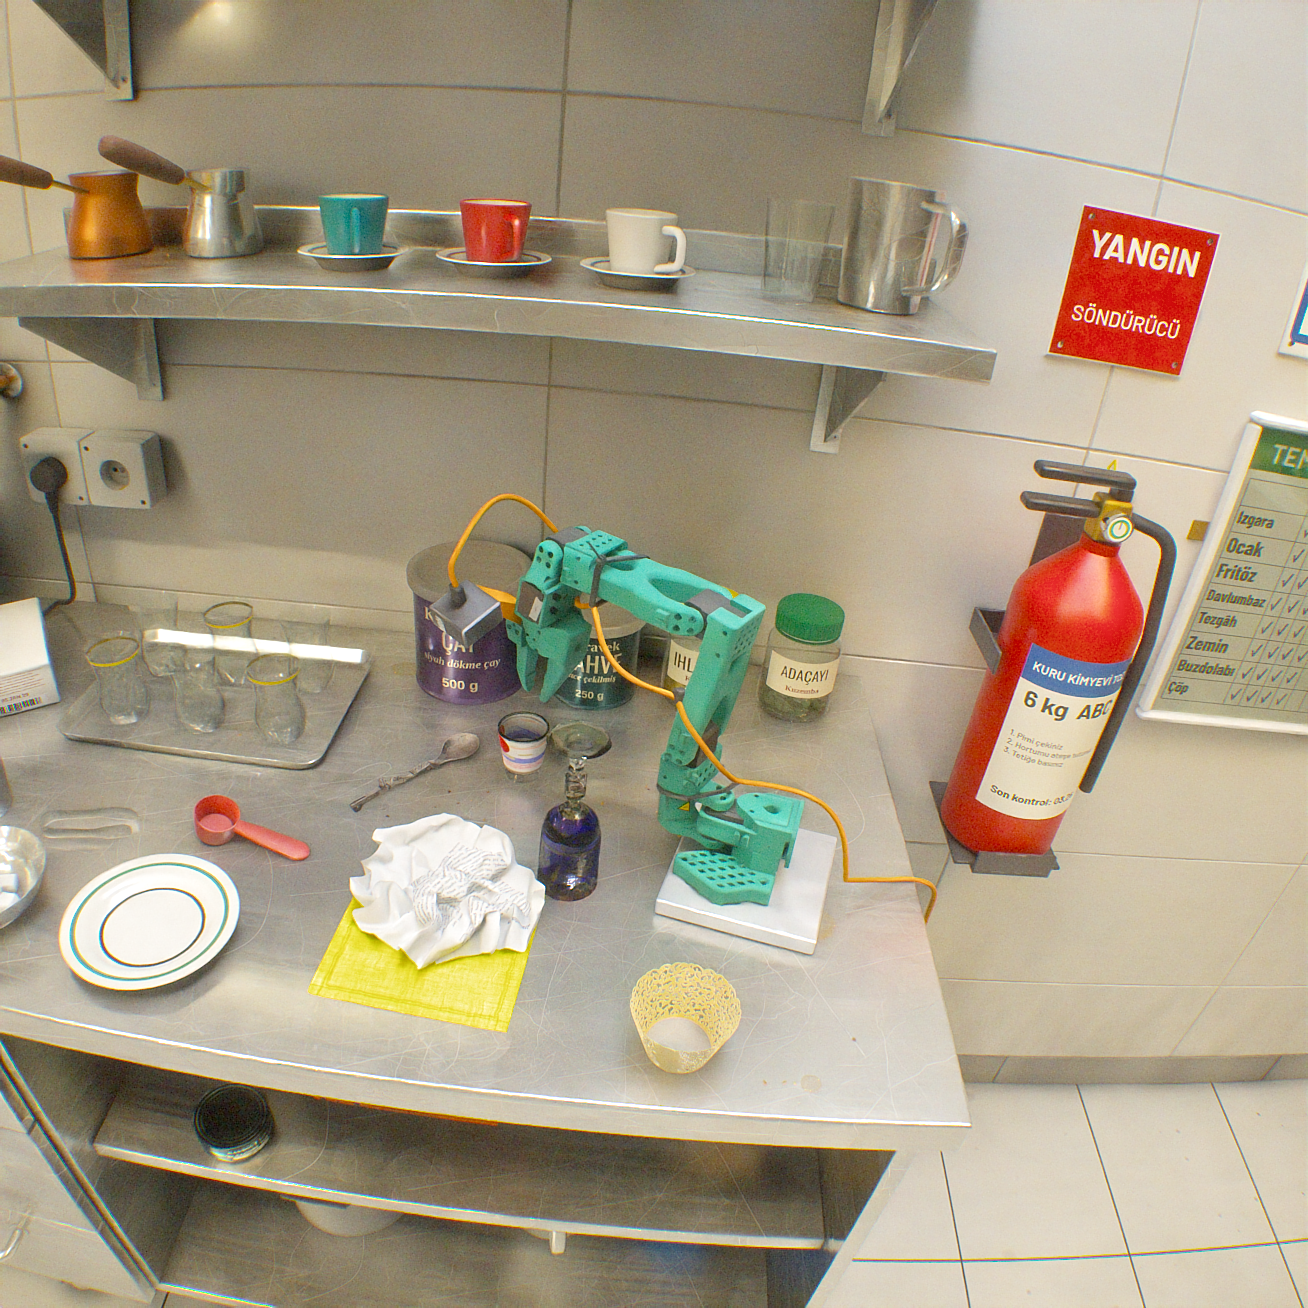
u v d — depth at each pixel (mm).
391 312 694
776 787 759
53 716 920
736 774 945
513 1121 631
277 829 817
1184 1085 1596
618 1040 662
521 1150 939
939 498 1014
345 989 675
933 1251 1320
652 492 1030
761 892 759
